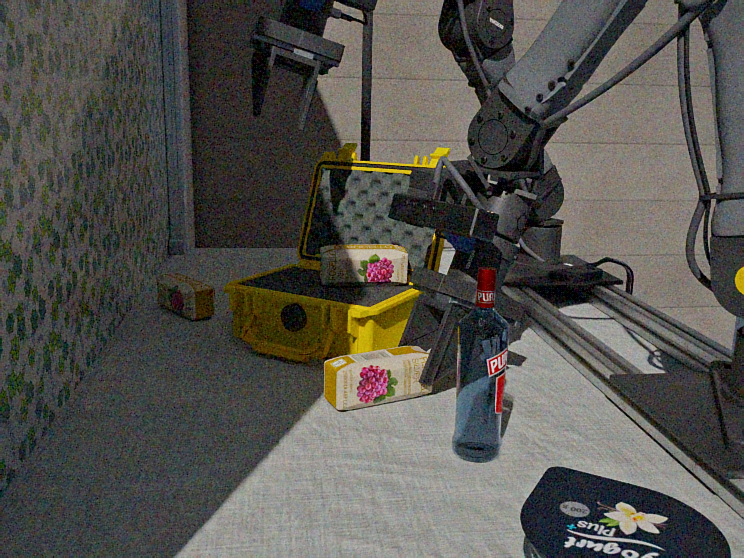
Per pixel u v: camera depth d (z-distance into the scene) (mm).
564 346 836
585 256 2521
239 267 1251
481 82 1001
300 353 792
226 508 514
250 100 2257
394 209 735
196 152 2273
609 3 612
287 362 803
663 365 818
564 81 657
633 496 424
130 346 844
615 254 2533
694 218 599
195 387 728
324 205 981
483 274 563
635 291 2576
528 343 884
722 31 557
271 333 851
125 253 961
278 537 481
